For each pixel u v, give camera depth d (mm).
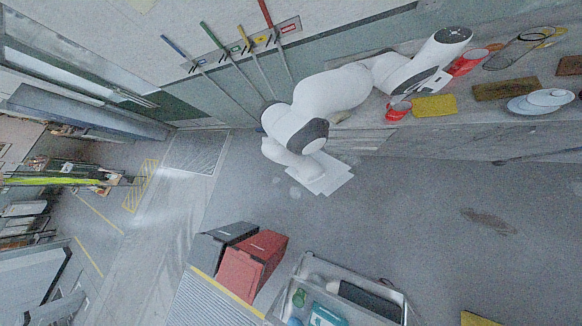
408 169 1290
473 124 561
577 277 810
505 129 594
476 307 914
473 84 589
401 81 349
